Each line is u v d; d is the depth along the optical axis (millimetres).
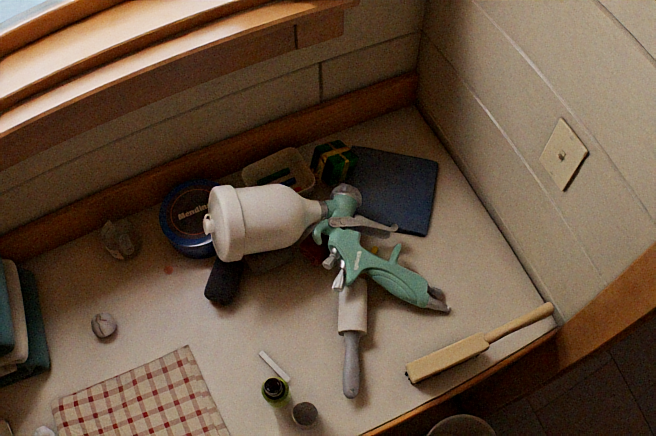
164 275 1051
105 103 842
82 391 922
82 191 1013
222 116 1036
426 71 1142
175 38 817
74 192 1003
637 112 607
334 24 935
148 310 1014
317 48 996
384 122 1232
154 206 1129
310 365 964
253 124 1098
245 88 1006
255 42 892
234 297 1029
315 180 1099
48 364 929
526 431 1703
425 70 1144
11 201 928
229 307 1019
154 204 1126
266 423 910
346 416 916
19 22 763
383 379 949
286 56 978
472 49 933
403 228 1084
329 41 994
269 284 1043
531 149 884
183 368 950
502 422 1725
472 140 1073
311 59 1014
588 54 654
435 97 1152
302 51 985
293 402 929
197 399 922
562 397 1756
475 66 948
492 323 996
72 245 1083
